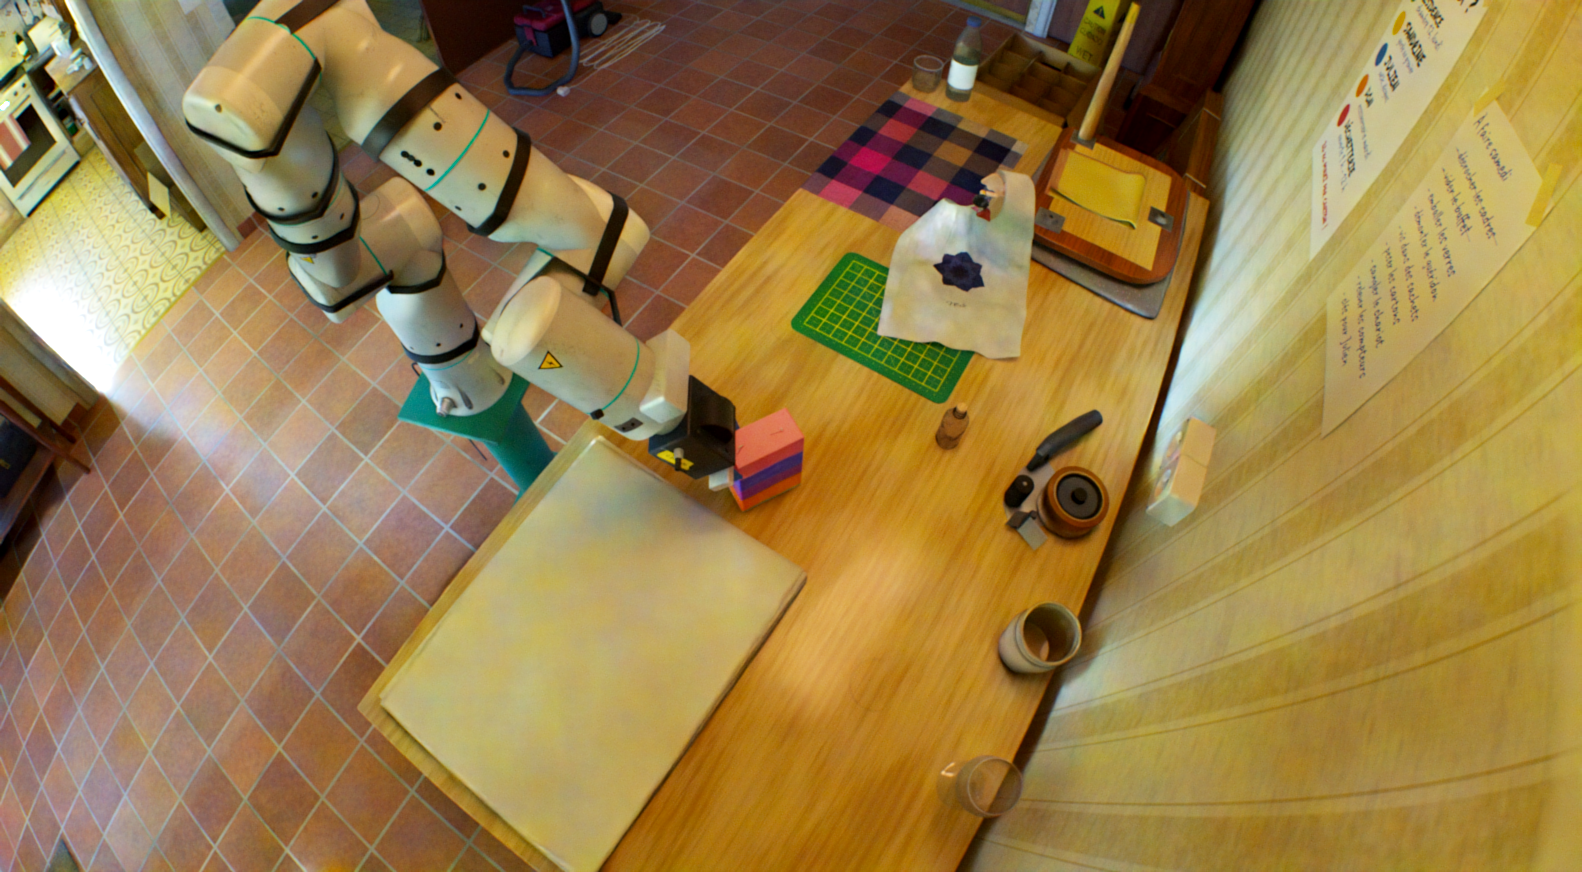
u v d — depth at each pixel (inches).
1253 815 12.73
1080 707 28.98
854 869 28.70
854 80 110.23
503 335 23.55
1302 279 26.36
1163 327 45.60
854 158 53.15
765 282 46.11
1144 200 49.17
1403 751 9.05
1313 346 22.55
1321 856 9.60
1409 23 19.56
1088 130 51.15
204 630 59.85
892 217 49.73
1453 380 12.39
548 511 36.09
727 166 97.10
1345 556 14.72
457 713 30.46
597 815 28.54
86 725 51.41
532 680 31.56
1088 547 37.14
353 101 18.63
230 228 86.98
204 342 79.86
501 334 23.70
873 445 40.06
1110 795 20.83
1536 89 9.63
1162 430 40.26
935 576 36.17
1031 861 23.38
